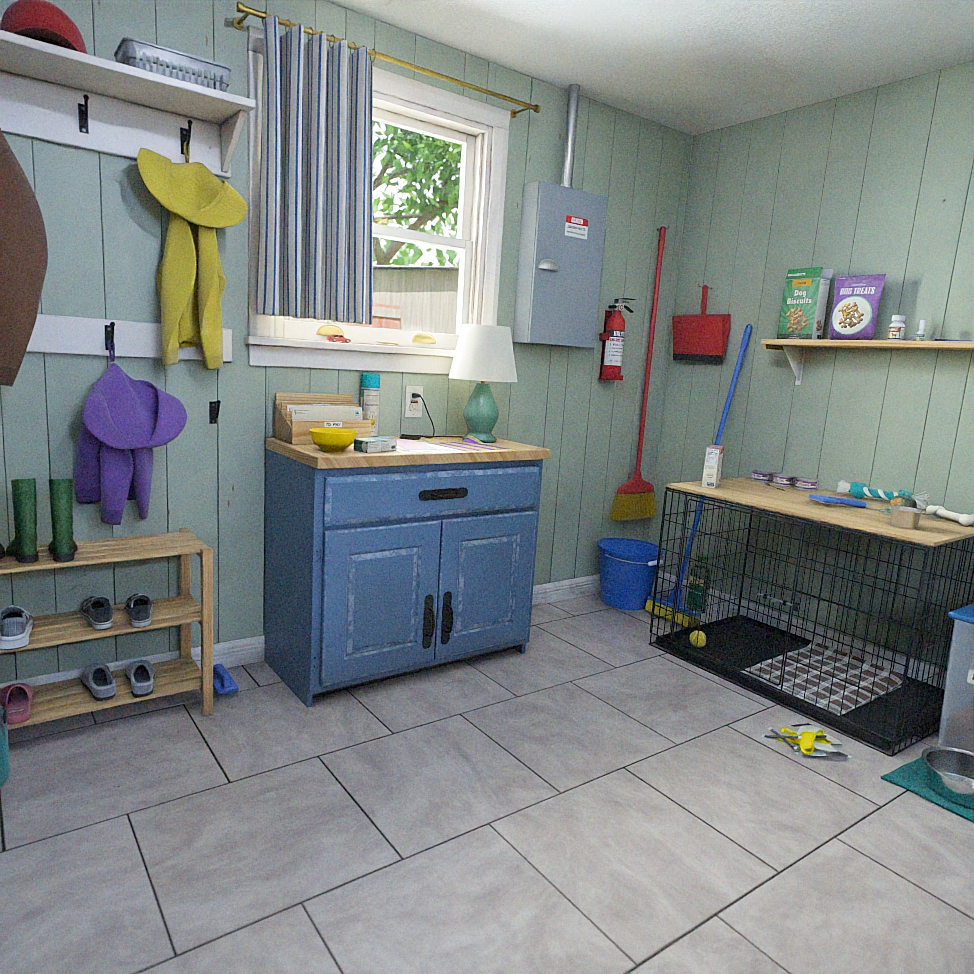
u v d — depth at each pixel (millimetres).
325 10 2213
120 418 1959
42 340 1920
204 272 2009
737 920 1438
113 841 1552
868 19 2136
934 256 2486
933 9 2065
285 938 1326
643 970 1305
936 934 1442
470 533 2360
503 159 2664
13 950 1274
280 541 2273
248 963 1270
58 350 1945
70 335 1955
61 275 1935
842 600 2808
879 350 2646
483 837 1631
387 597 2215
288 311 2186
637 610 3208
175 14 1984
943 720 2117
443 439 2583
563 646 2749
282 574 2275
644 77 2636
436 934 1354
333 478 2040
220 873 1476
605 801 1794
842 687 2485
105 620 1919
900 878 1594
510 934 1365
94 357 2014
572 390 3101
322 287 2295
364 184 2201
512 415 2930
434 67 2456
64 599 2081
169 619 2021
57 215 1907
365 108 2162
